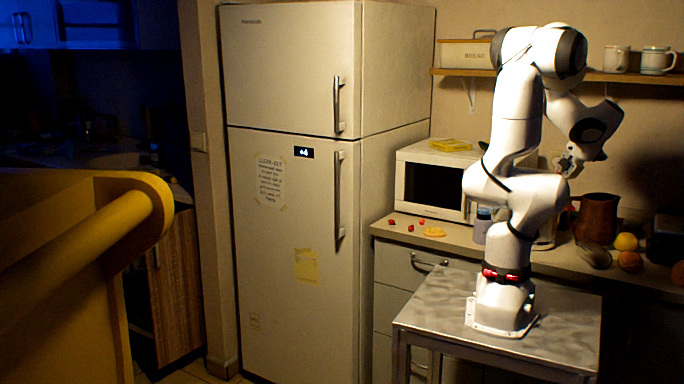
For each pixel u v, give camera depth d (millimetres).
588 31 1970
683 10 1793
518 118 1174
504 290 1301
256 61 1984
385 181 2095
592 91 2014
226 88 2103
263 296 2292
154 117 3264
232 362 2542
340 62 1784
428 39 2213
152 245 1166
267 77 1974
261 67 1978
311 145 1941
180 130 3361
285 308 2235
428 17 2179
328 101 1851
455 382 1975
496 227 1325
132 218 1049
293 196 2052
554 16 2020
